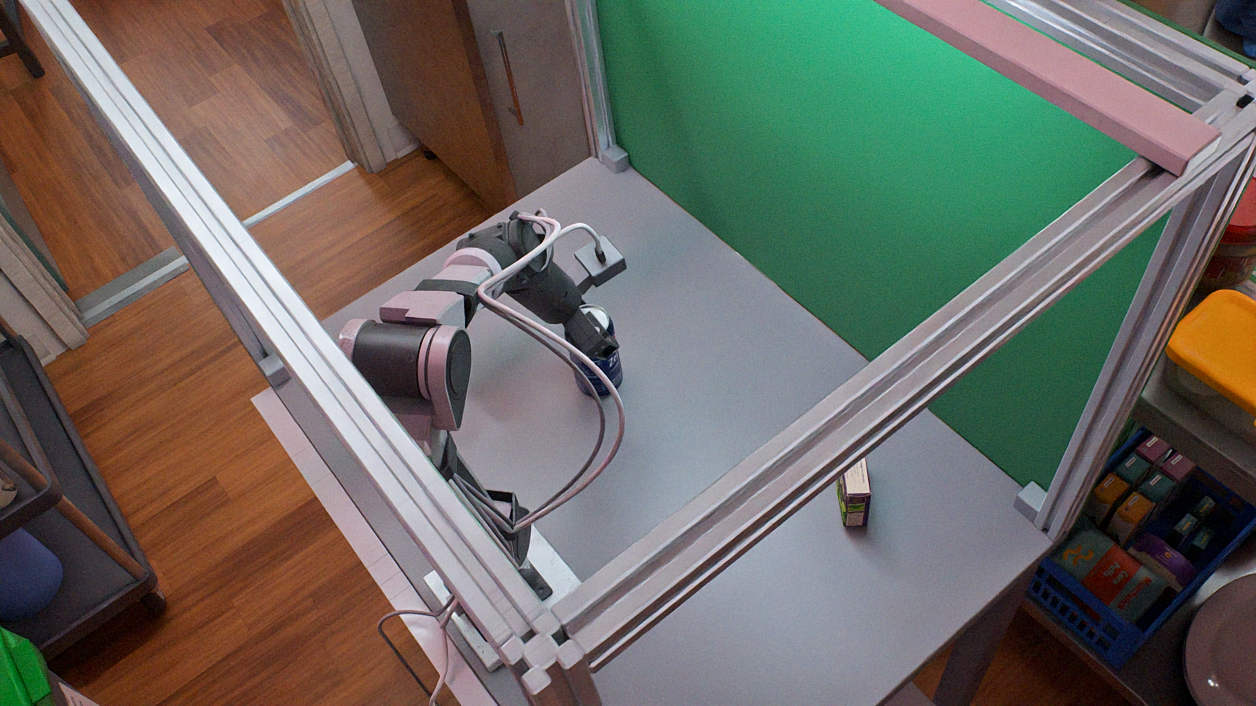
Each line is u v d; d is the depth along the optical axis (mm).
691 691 1078
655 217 1486
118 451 2369
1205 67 680
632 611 494
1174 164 620
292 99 3076
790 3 1031
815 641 1096
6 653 1430
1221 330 1122
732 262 1422
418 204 2755
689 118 1328
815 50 1041
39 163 3017
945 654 1910
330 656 2024
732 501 531
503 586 508
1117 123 637
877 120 1024
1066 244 610
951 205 1005
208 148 2980
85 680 2042
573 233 1483
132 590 1957
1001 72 691
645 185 1527
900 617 1103
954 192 991
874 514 1177
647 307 1389
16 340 2355
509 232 1024
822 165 1145
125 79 788
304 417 1336
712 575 526
